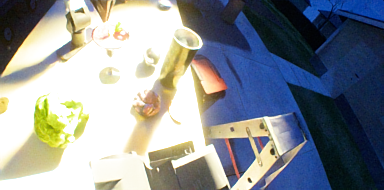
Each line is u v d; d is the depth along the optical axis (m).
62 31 0.519
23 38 1.099
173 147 0.290
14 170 0.243
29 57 0.398
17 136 0.281
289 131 0.807
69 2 0.381
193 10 2.926
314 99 3.366
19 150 0.269
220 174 0.141
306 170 1.825
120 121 0.452
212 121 1.597
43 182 0.059
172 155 0.286
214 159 0.147
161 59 0.624
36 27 0.467
